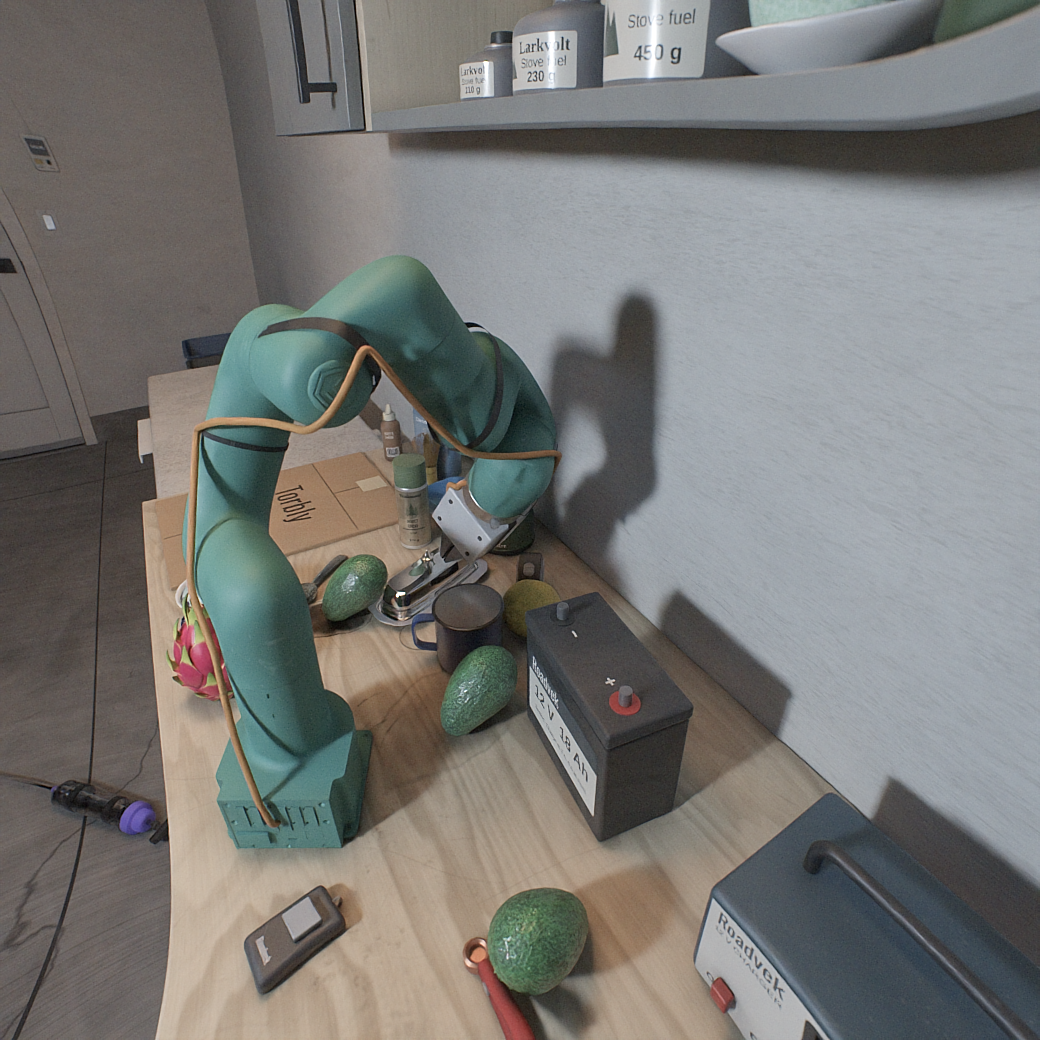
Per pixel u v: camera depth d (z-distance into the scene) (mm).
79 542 2703
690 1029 480
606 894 568
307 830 593
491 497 675
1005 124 405
